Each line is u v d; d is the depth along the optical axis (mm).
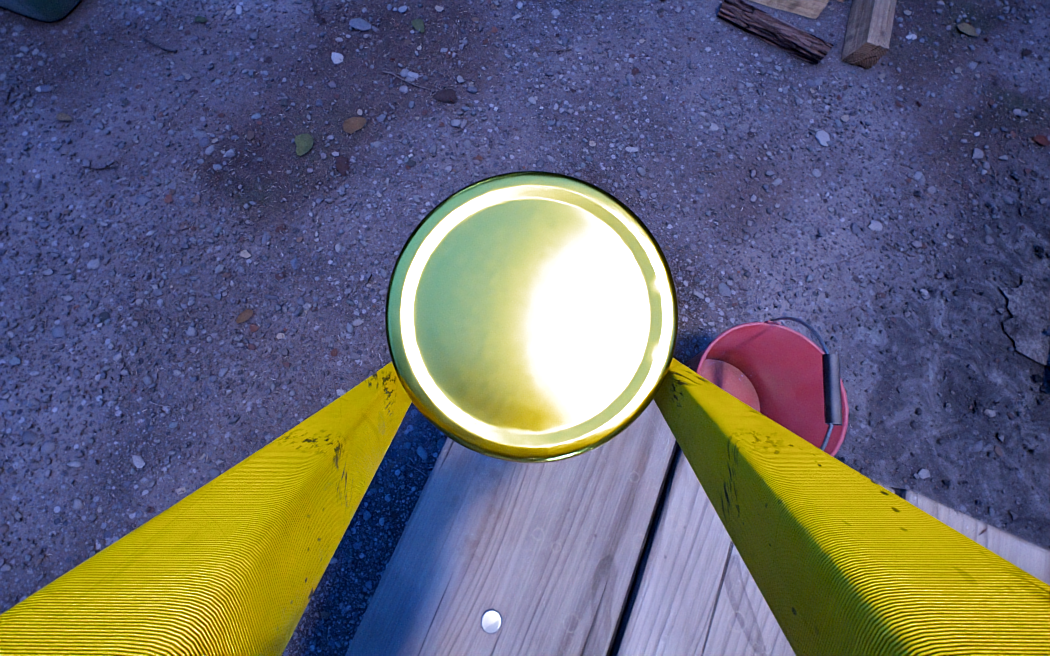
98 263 1093
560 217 115
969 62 1393
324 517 77
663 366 111
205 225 1131
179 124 1207
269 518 64
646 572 288
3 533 927
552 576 284
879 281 1170
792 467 73
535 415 111
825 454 76
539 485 298
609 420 110
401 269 114
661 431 311
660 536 293
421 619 274
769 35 1352
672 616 280
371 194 1176
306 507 71
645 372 111
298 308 1080
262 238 1126
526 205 115
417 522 289
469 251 115
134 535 61
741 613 283
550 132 1254
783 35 1329
